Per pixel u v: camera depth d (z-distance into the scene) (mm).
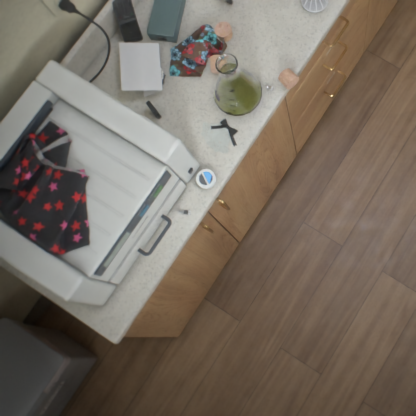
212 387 2485
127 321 1675
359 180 2689
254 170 2120
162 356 2515
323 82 2343
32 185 1538
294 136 2385
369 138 2735
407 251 2614
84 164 1558
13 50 1599
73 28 1768
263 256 2611
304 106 2272
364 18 2381
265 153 2130
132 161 1561
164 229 1680
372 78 2804
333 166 2705
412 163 2707
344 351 2516
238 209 2209
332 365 2503
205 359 2511
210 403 2470
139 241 1647
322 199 2669
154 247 1669
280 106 1985
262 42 1872
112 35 1874
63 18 1707
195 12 1897
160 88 1792
